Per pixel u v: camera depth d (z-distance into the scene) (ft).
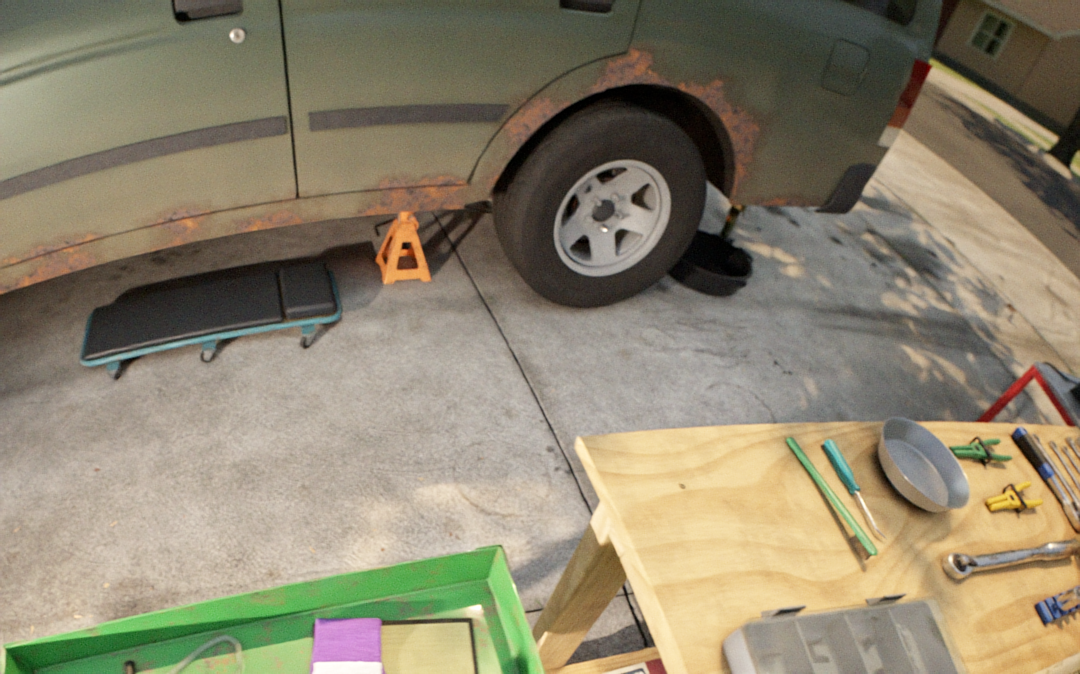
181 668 2.266
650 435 1.921
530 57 3.203
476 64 3.240
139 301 5.727
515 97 3.512
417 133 3.754
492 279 6.269
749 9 2.741
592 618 2.978
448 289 6.167
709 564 1.713
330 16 2.805
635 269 5.341
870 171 4.037
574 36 3.044
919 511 1.834
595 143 3.966
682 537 1.751
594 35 3.032
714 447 1.910
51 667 2.271
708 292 6.288
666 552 1.728
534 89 3.451
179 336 5.453
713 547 1.738
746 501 1.816
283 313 5.649
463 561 2.238
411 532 4.801
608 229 5.092
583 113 3.889
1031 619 1.652
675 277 6.401
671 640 1.622
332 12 2.786
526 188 4.403
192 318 5.545
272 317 5.506
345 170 3.997
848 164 3.975
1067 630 1.634
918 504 1.772
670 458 1.881
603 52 3.159
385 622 2.324
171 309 5.631
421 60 3.180
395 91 3.388
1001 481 1.938
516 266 5.266
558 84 3.416
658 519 1.776
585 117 3.867
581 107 3.919
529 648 2.086
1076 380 3.529
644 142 3.951
